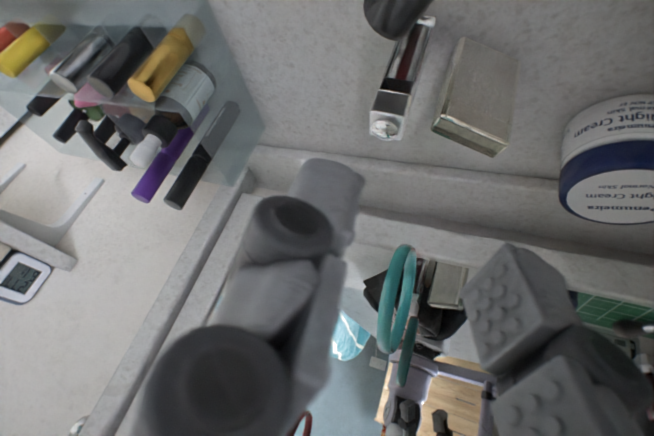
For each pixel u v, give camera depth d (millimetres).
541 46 205
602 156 199
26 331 453
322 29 244
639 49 191
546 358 60
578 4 183
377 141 322
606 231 298
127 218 516
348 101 293
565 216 299
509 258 74
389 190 356
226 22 267
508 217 327
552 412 52
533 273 69
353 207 63
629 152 192
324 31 245
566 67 211
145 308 428
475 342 74
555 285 68
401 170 327
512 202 307
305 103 312
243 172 411
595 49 198
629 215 219
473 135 191
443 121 190
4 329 463
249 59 291
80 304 455
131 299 440
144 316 423
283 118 340
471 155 297
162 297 347
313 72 279
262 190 482
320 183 64
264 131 369
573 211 233
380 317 195
